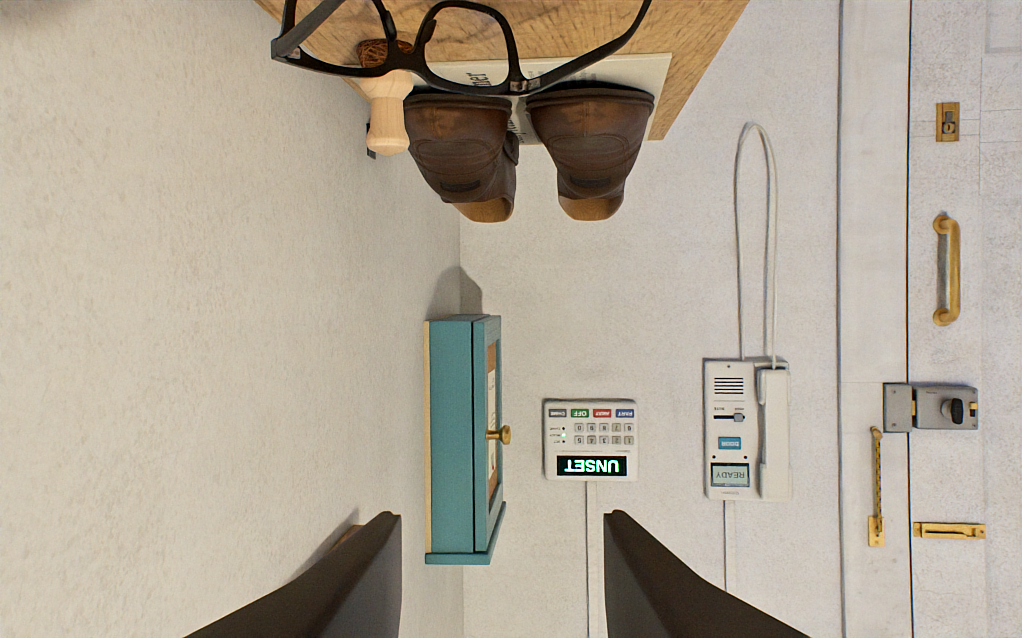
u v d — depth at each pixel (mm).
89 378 363
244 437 527
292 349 616
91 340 364
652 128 887
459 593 1487
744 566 1503
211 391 480
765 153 1487
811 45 1479
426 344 1146
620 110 660
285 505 601
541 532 1526
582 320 1514
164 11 433
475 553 1145
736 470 1477
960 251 1419
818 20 1478
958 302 1419
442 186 776
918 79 1469
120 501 387
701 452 1504
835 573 1492
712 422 1480
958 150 1467
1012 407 1473
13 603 317
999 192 1464
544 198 1515
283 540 597
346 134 769
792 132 1484
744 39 1487
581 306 1514
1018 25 1462
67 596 349
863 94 1458
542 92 695
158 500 421
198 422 464
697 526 1507
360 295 812
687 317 1502
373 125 566
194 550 460
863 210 1461
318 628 79
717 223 1495
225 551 500
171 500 434
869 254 1462
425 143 700
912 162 1472
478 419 1143
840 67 1468
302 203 642
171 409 434
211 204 483
